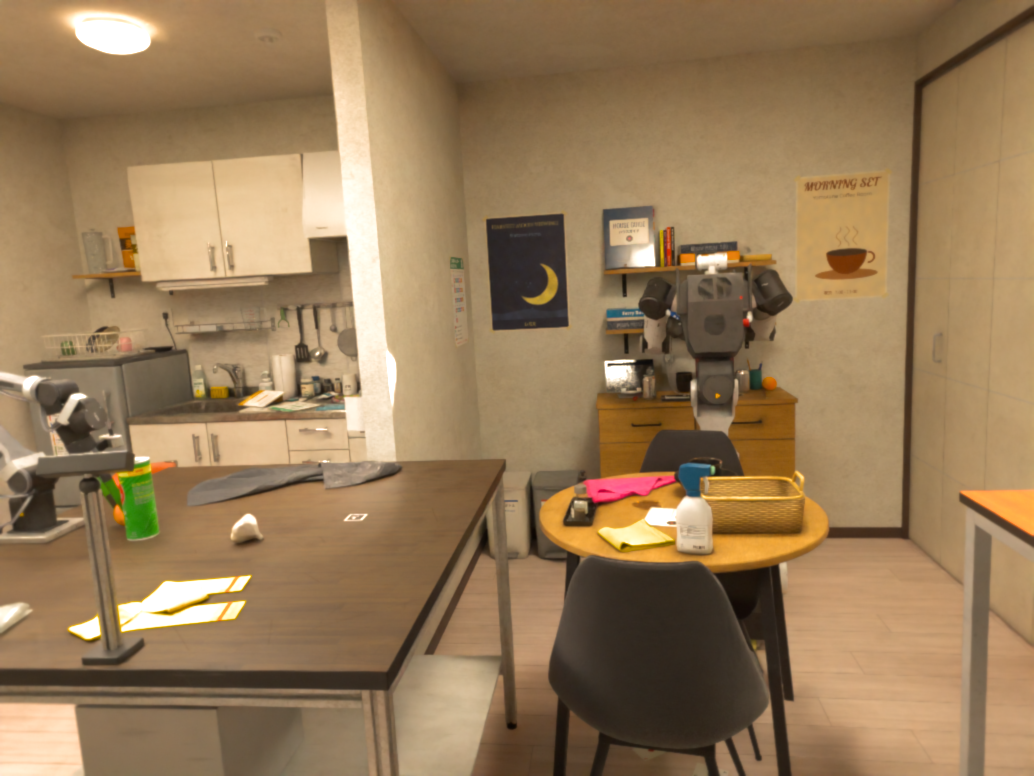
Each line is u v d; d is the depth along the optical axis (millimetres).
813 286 3464
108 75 3160
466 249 3623
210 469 2220
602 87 3454
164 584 1321
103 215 3905
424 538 1499
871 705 2255
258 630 1131
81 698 1069
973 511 1431
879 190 3359
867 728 2146
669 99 3421
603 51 3181
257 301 3856
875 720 2182
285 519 1681
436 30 2806
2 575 1437
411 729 1885
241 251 3465
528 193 3579
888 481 3561
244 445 3361
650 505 2078
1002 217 2621
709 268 2780
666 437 2439
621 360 3520
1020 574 2590
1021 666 2432
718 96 3390
